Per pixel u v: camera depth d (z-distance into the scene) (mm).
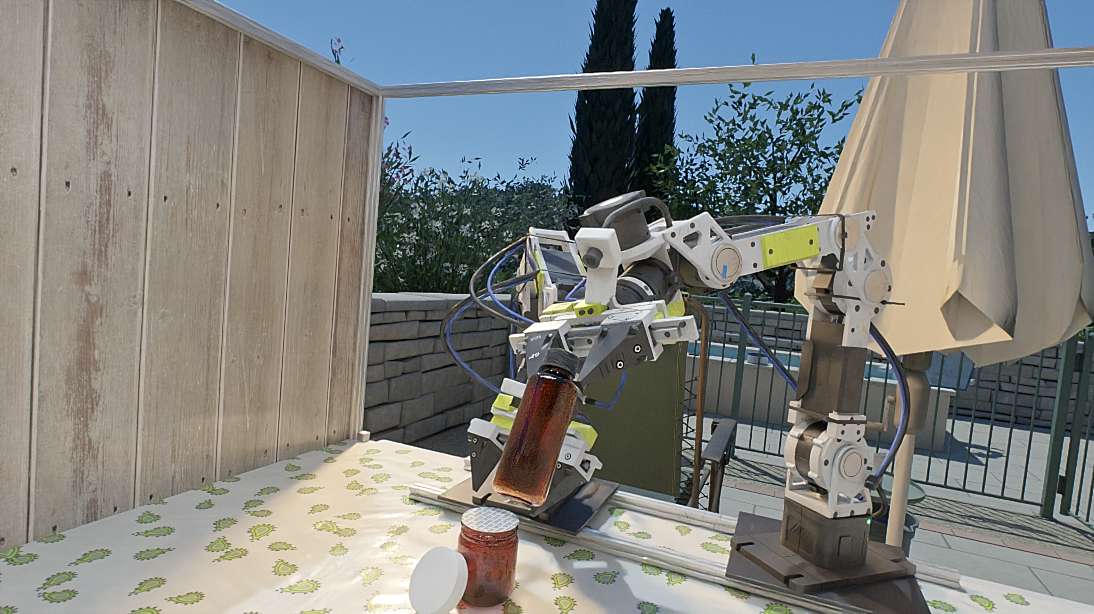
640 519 931
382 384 3403
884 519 2651
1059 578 2634
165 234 816
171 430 854
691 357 5532
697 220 614
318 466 1040
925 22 1458
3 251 650
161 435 841
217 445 927
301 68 1002
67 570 652
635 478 1987
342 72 1070
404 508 895
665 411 1852
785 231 666
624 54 10746
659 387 1830
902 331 1408
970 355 1347
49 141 679
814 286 750
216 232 887
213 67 855
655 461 1929
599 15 10885
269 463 1028
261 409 999
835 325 743
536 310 973
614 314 531
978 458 4683
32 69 657
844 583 716
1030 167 1372
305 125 1023
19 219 661
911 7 1473
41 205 678
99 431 763
